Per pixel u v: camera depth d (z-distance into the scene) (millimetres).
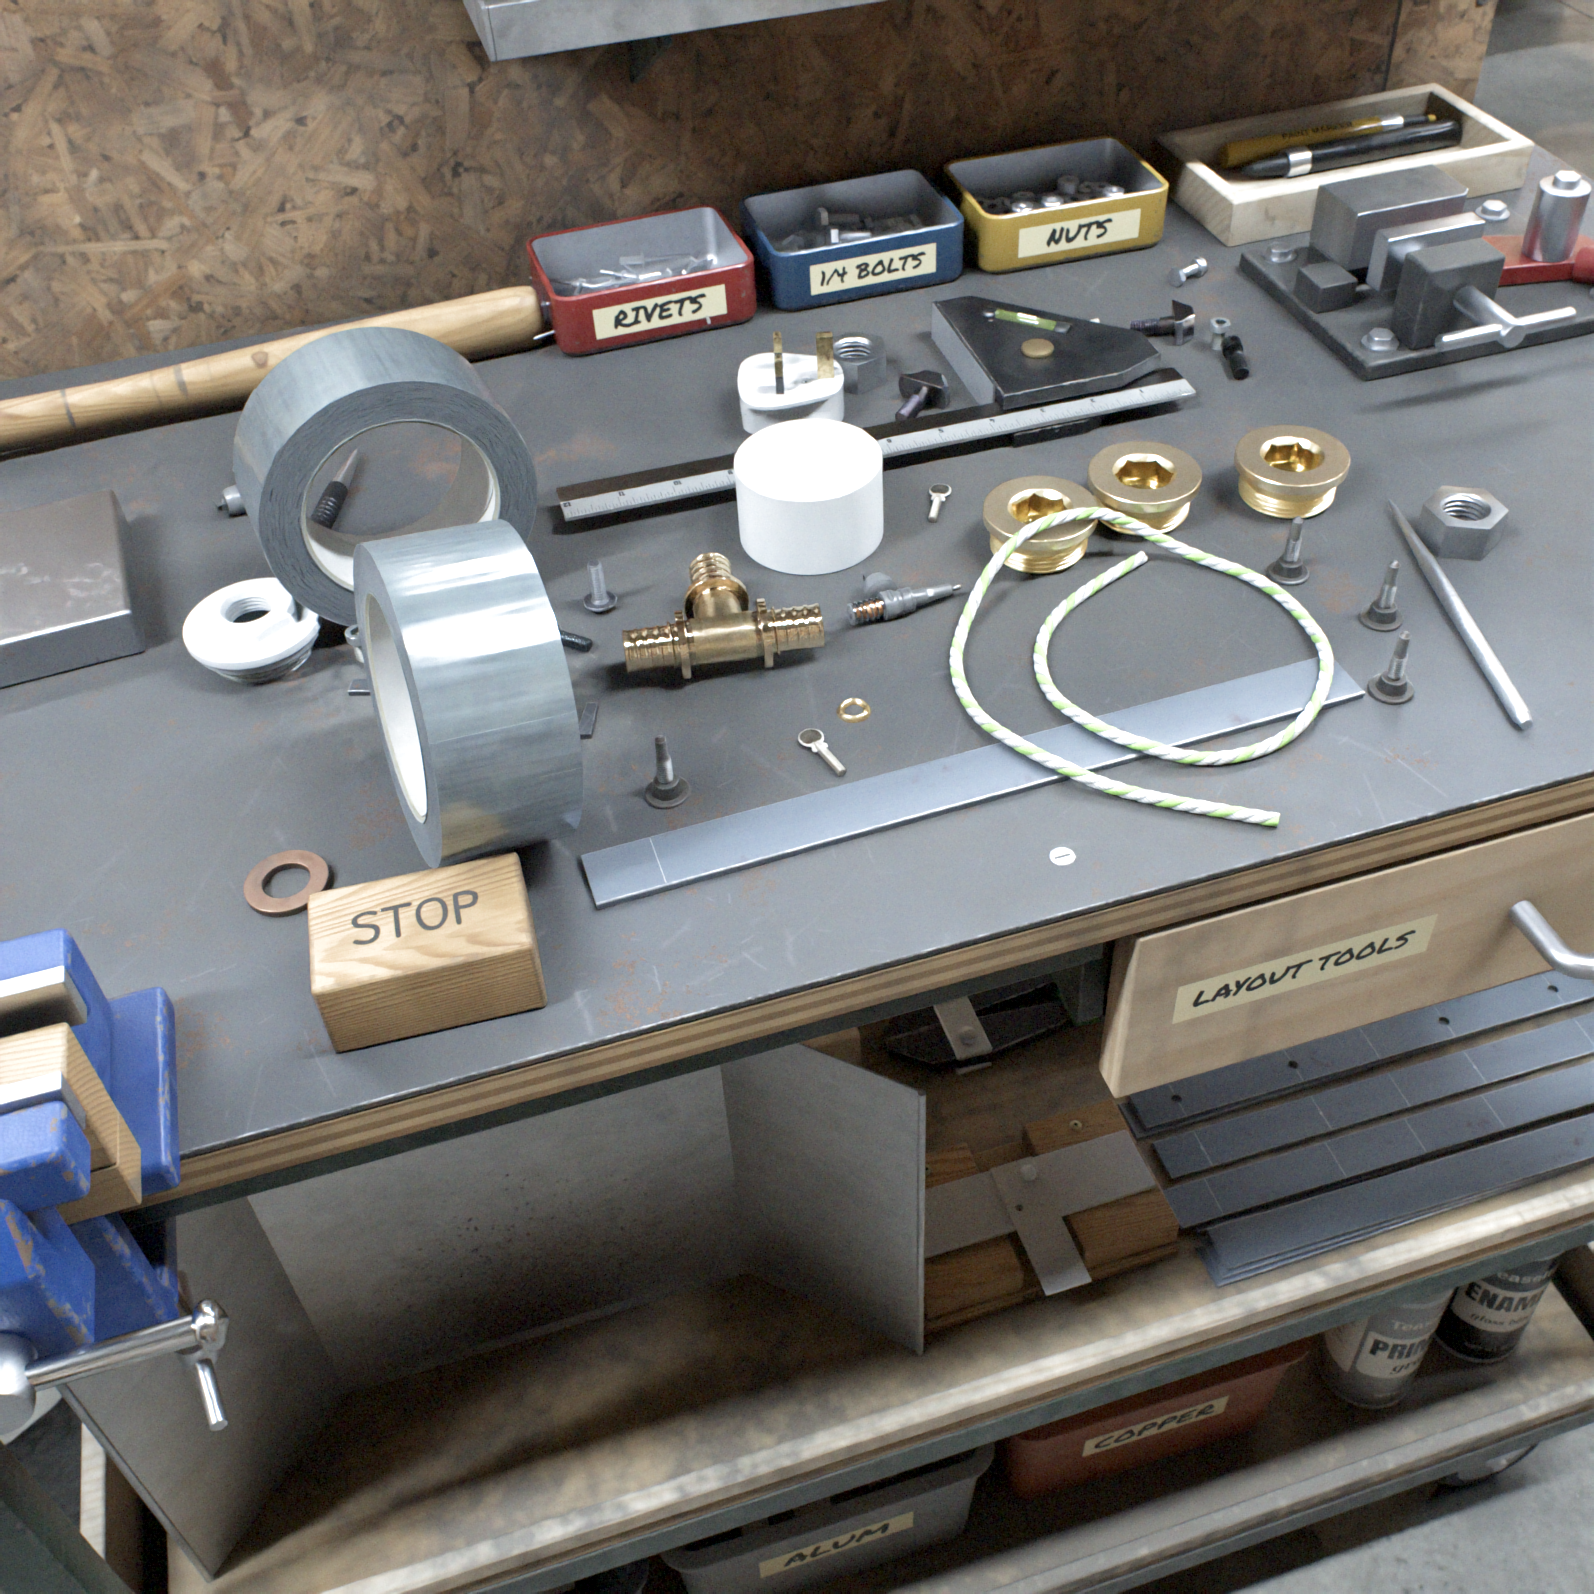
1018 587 690
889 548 714
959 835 587
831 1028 582
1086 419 768
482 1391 856
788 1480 820
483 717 511
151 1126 495
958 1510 1039
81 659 674
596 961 552
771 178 907
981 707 637
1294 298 839
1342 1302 882
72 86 773
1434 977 661
